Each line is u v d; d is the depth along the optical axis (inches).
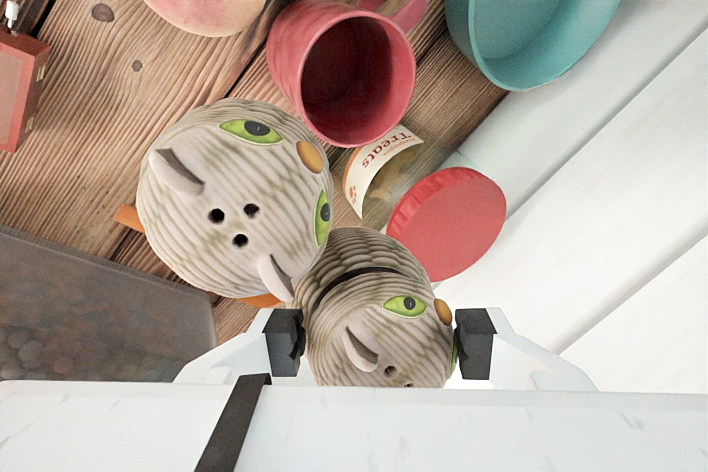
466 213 10.47
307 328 5.41
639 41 12.61
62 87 9.90
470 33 10.95
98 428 2.86
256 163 3.49
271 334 4.54
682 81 11.17
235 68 11.15
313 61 11.72
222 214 4.47
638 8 13.14
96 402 3.11
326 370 4.53
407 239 10.20
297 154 3.74
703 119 10.39
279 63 9.69
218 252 3.58
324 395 3.06
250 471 2.46
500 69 13.24
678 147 10.53
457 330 4.99
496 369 4.32
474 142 15.78
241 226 3.52
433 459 2.46
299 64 8.19
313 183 3.82
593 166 11.94
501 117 15.34
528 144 13.93
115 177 11.71
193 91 11.10
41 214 11.54
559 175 12.60
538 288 11.55
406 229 9.95
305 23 8.73
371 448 2.56
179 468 2.51
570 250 11.37
